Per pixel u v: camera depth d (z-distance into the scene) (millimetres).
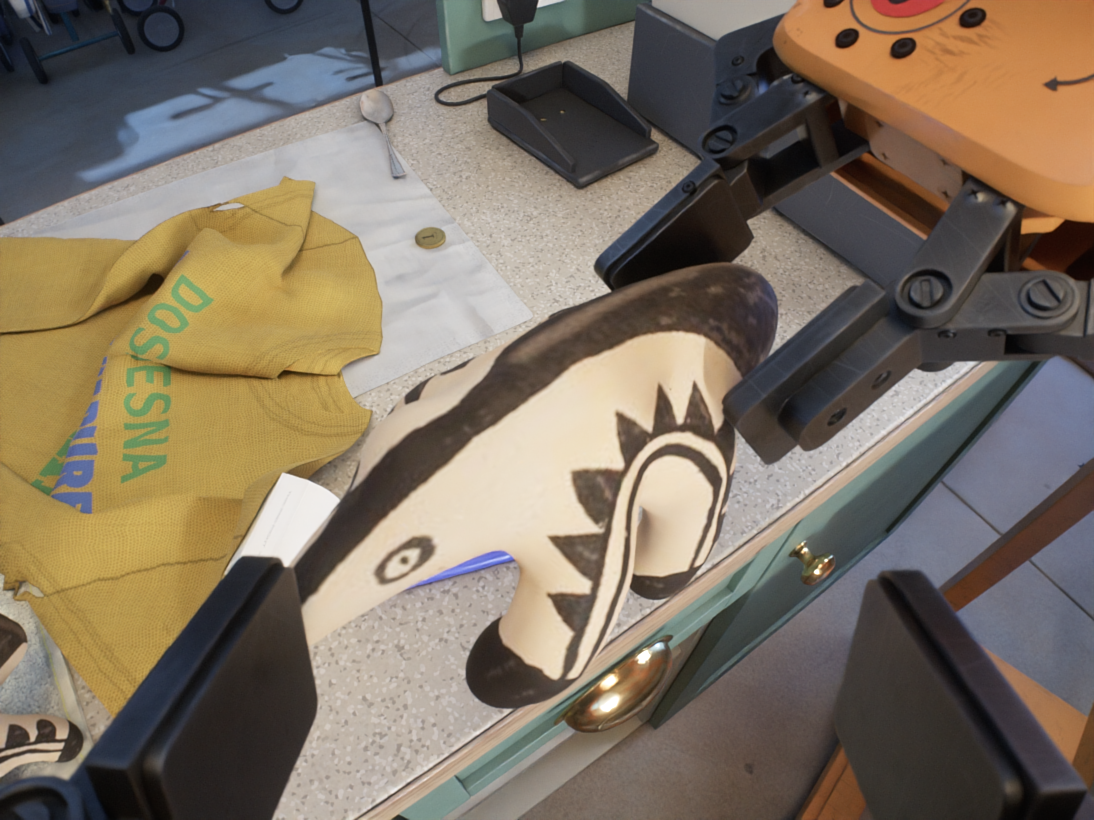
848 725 99
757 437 147
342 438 423
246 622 83
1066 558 1377
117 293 480
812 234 549
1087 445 1554
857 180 183
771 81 190
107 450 408
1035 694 1067
